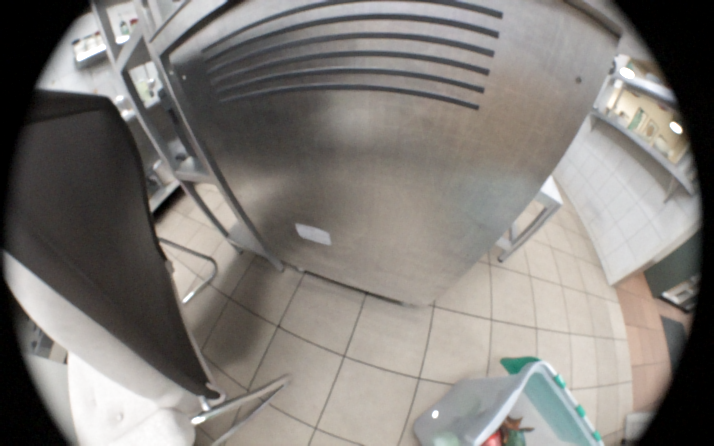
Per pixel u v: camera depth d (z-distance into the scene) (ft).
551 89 0.259
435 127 0.540
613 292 1.805
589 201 2.953
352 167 0.811
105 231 0.361
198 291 2.444
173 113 1.151
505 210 0.659
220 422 1.343
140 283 0.617
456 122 0.495
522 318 2.049
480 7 0.195
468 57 0.323
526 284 2.375
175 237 3.234
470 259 1.001
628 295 1.586
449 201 0.758
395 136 0.624
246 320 2.256
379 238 1.169
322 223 1.262
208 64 0.511
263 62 0.497
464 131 0.506
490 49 0.275
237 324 2.211
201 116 0.787
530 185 0.520
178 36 0.333
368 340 2.124
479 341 1.970
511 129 0.420
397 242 1.135
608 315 1.570
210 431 1.230
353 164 0.796
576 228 3.083
